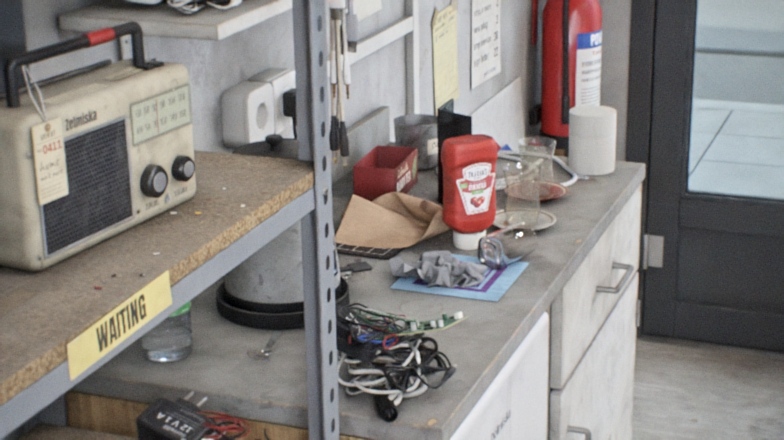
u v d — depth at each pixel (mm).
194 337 1920
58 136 1223
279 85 2243
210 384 1783
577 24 3599
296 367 1825
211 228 1344
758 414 3686
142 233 1334
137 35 1358
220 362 1844
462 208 2186
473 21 3238
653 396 3792
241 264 1943
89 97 1266
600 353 2443
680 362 3987
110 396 1818
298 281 1935
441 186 2417
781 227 3912
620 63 3927
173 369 1826
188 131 1392
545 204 2415
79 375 1130
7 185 1216
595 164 2553
